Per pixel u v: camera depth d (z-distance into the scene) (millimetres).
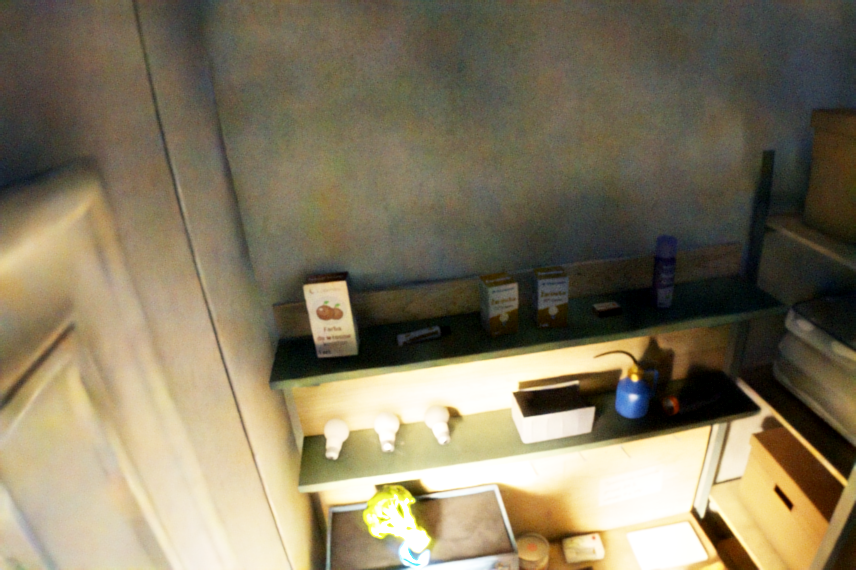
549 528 1556
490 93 1055
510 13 989
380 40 997
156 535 505
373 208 1142
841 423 1059
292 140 1068
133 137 621
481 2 977
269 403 1161
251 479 936
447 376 1292
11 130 379
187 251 777
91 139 515
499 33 1005
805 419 1155
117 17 589
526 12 989
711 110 1092
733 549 1539
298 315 1195
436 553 1263
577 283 1210
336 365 1082
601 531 1584
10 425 321
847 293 1228
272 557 981
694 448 1467
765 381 1311
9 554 510
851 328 1074
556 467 1448
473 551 1255
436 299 1202
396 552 1280
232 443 863
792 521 1240
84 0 505
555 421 1192
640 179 1152
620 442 1191
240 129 1050
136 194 617
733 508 1473
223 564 664
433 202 1146
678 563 1419
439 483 1439
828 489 1178
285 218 1137
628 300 1180
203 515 626
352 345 1101
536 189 1148
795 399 1226
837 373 1071
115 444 459
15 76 385
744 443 1533
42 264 388
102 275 480
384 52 1008
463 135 1088
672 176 1153
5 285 339
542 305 1091
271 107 1037
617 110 1083
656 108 1085
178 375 682
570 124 1091
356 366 1070
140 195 629
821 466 1250
